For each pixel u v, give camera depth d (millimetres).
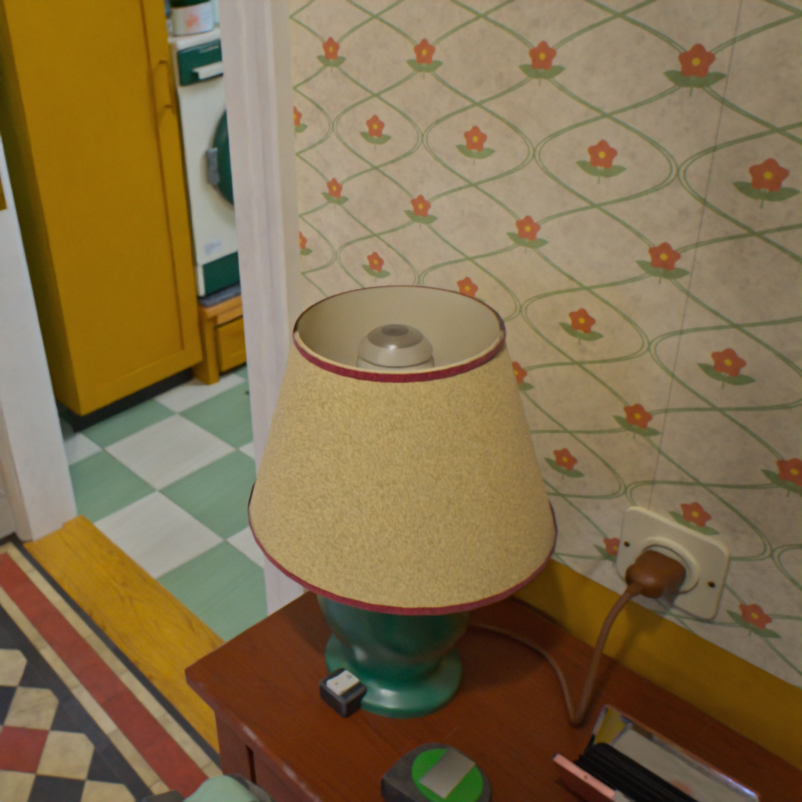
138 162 2561
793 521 636
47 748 1791
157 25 2432
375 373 611
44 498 2365
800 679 675
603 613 816
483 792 679
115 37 2386
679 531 711
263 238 1014
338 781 745
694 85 586
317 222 950
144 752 1743
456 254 806
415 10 748
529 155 707
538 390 784
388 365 657
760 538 661
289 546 698
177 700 1839
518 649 834
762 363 614
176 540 2304
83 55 2354
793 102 542
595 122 651
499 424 625
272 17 864
